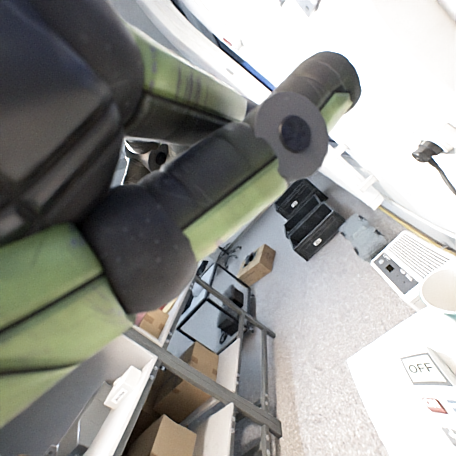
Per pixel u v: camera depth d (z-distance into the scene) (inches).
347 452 48.49
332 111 2.01
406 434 14.98
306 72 2.01
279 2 16.68
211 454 51.90
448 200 28.77
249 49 37.94
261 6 22.33
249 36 31.93
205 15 40.01
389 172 38.48
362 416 48.99
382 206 82.44
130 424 42.08
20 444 66.68
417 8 14.04
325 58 2.04
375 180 50.89
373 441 46.41
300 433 56.90
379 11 14.06
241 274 142.31
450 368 15.04
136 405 44.43
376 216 87.89
